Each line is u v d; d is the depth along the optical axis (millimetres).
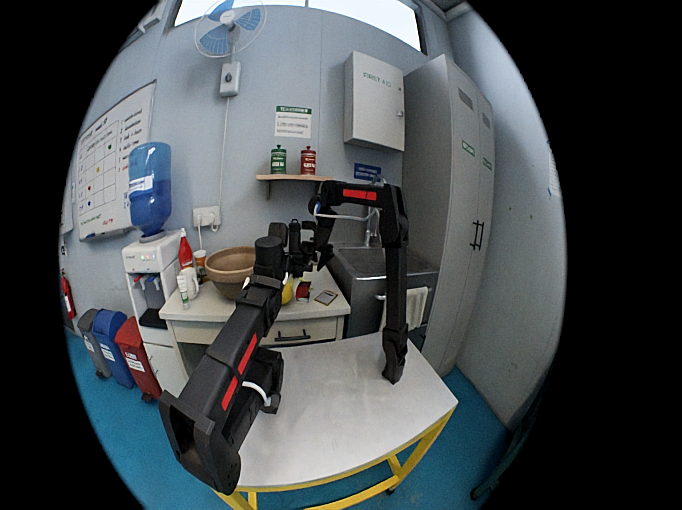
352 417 406
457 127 655
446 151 720
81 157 467
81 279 724
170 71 641
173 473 517
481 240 834
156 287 703
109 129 562
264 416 398
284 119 918
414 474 644
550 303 387
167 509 313
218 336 247
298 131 952
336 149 1023
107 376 731
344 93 925
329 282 900
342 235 1163
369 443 339
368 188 478
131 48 406
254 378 322
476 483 390
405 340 482
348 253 1097
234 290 657
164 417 132
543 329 427
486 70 616
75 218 577
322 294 790
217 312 631
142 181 553
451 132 658
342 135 1005
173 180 861
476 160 730
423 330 919
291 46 789
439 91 660
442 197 799
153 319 711
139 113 643
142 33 392
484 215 849
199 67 700
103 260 802
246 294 339
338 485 677
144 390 832
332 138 1000
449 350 1109
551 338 335
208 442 124
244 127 887
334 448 336
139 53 470
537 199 484
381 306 815
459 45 772
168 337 738
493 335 917
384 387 480
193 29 581
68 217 483
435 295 890
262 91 847
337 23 771
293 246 959
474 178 756
